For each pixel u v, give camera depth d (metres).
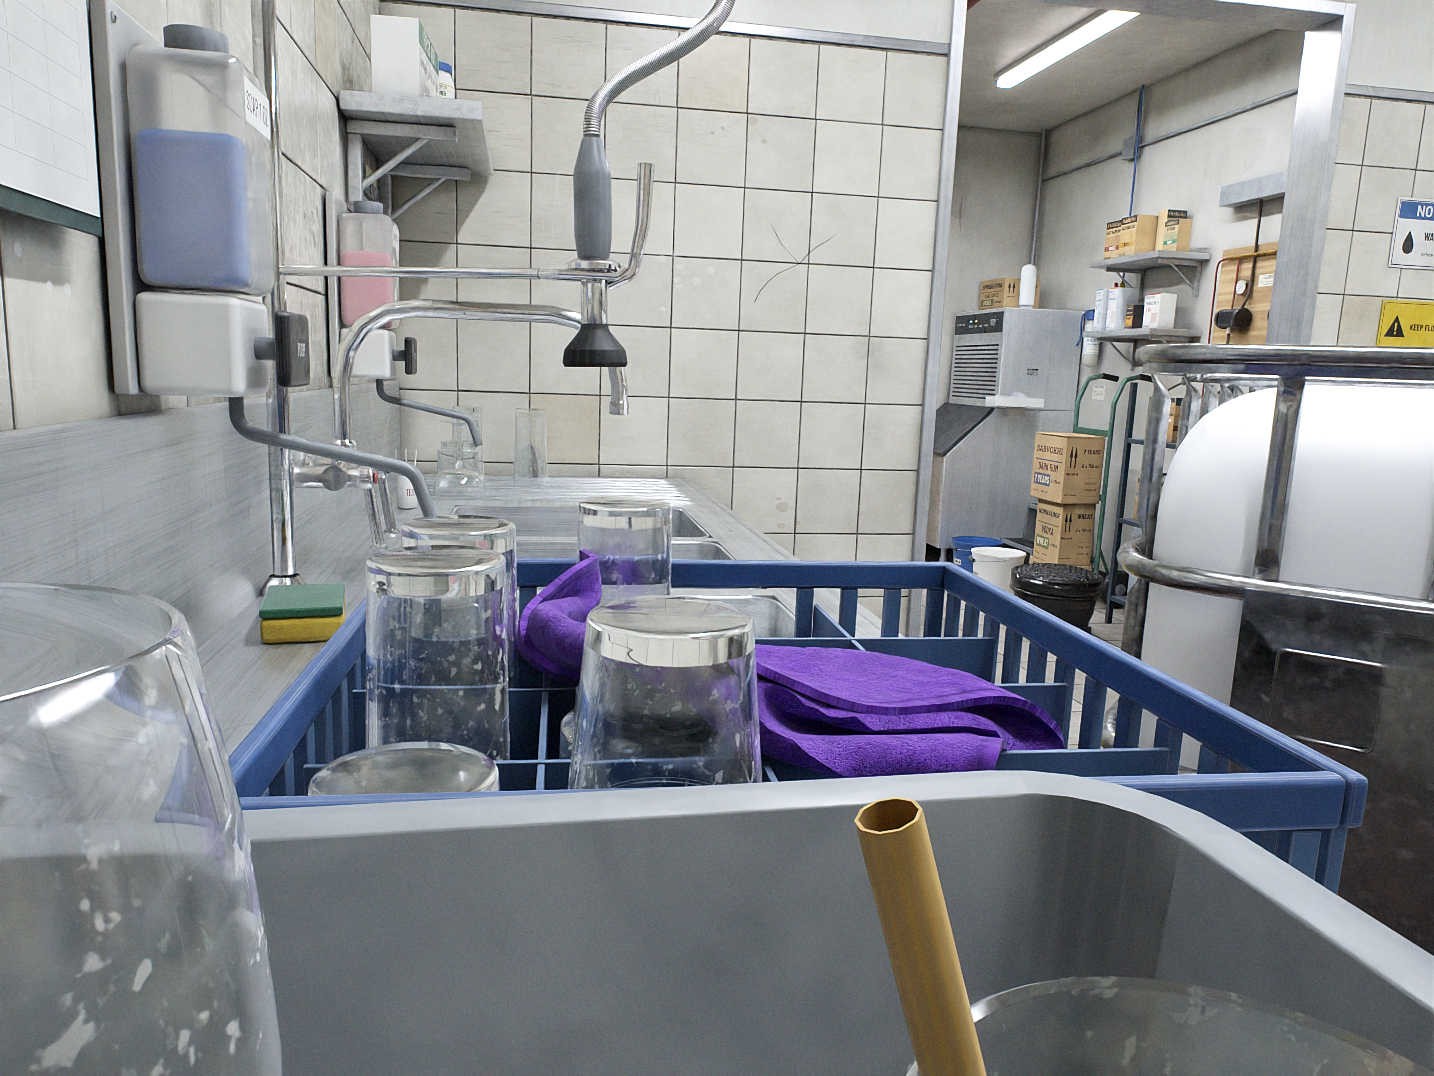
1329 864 0.365
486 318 1.196
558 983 0.267
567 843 0.265
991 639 0.642
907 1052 0.290
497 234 2.130
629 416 2.247
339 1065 0.256
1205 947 0.256
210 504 0.872
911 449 2.378
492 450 2.207
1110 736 1.133
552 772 0.418
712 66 2.146
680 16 2.119
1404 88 2.437
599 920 0.268
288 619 0.863
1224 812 0.348
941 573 0.733
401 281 2.113
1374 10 2.388
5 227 0.579
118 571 0.677
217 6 0.969
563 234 2.153
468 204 2.109
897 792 0.290
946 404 6.425
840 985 0.284
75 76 0.616
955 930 0.291
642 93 2.131
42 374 0.625
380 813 0.264
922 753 0.417
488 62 2.068
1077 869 0.291
